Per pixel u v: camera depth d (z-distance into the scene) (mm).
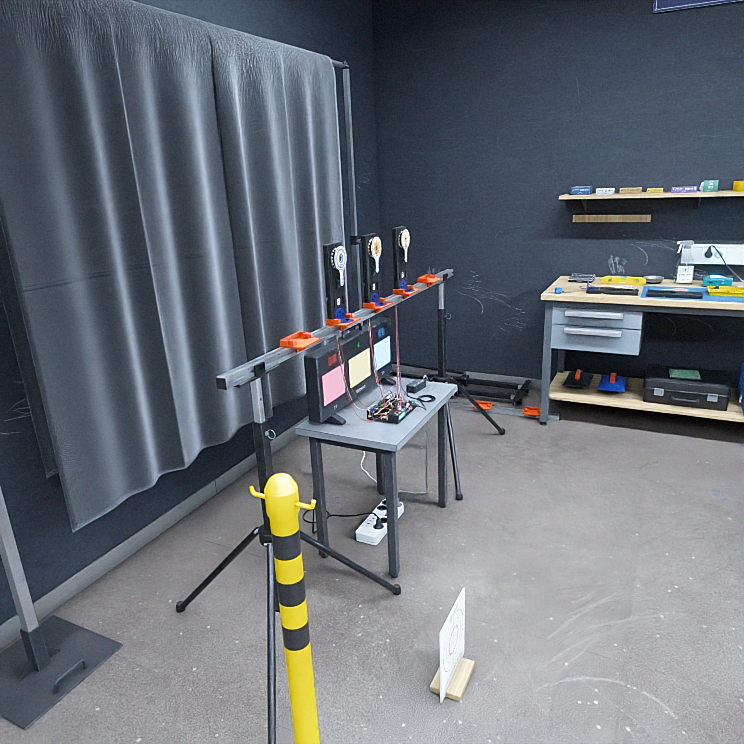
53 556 2082
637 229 3403
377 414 2151
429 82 3659
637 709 1623
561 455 3051
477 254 3856
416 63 3659
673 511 2525
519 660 1800
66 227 1734
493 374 4054
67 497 1829
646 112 3211
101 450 1919
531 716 1616
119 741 1596
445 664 1652
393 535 2125
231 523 2580
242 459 2989
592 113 3324
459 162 3727
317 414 2078
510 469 2934
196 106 2146
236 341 2505
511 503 2638
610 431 3298
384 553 2332
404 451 3170
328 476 2944
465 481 2840
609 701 1651
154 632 1976
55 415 1764
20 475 1941
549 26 3287
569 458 3017
